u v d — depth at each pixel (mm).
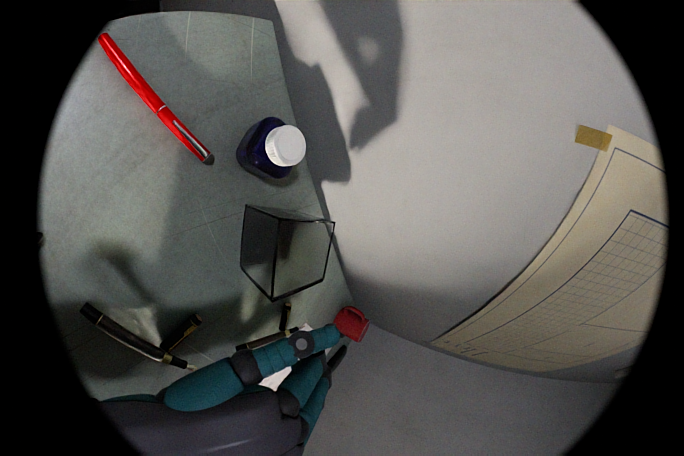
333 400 446
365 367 561
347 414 391
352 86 130
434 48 74
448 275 224
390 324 571
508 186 107
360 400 439
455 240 180
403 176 169
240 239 147
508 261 146
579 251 74
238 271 149
